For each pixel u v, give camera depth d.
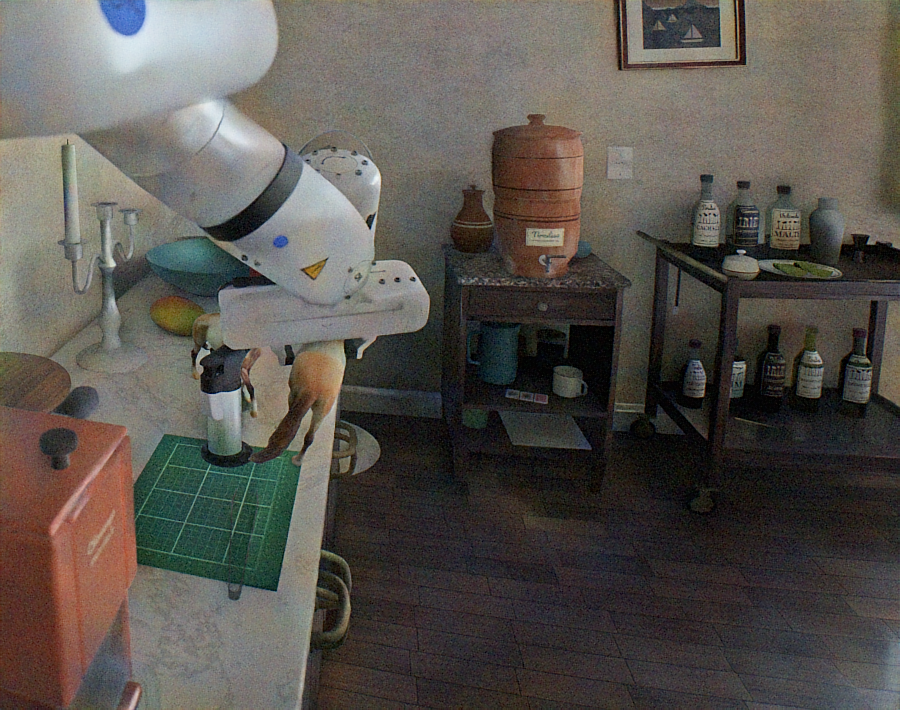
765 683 1.016
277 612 0.494
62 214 1.190
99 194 1.358
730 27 1.812
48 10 0.173
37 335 1.083
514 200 1.723
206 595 0.519
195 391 0.929
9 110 0.187
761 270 1.620
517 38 2.052
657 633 1.171
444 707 1.068
